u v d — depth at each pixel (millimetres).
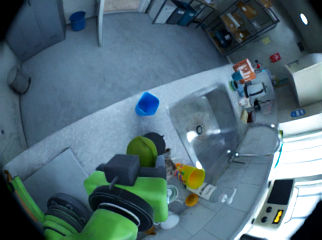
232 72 874
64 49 952
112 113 363
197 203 412
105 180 89
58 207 112
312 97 313
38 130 650
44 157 192
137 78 1411
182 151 459
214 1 1913
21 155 117
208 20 2664
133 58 1442
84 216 164
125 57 1387
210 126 810
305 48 749
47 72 800
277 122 562
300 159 263
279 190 196
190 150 476
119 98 1248
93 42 1188
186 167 361
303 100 409
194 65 2007
